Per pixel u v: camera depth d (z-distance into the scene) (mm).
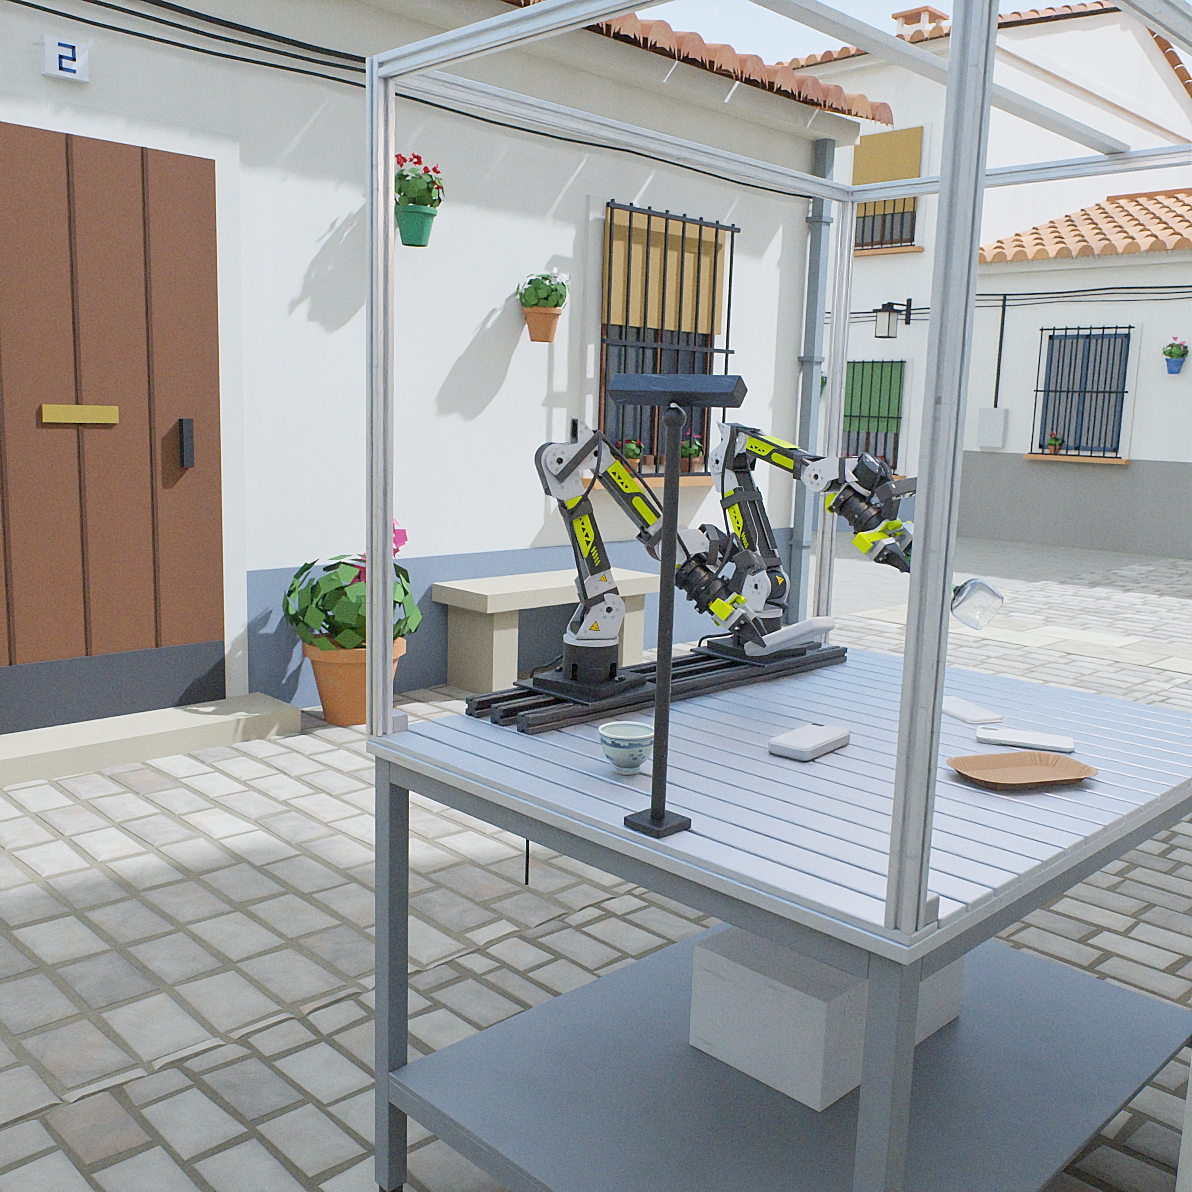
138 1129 2079
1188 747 1869
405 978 1862
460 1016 2501
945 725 1955
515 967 2725
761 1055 1864
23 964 2654
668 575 1379
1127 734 1935
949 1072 1915
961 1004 2138
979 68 1026
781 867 1321
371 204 1671
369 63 1639
